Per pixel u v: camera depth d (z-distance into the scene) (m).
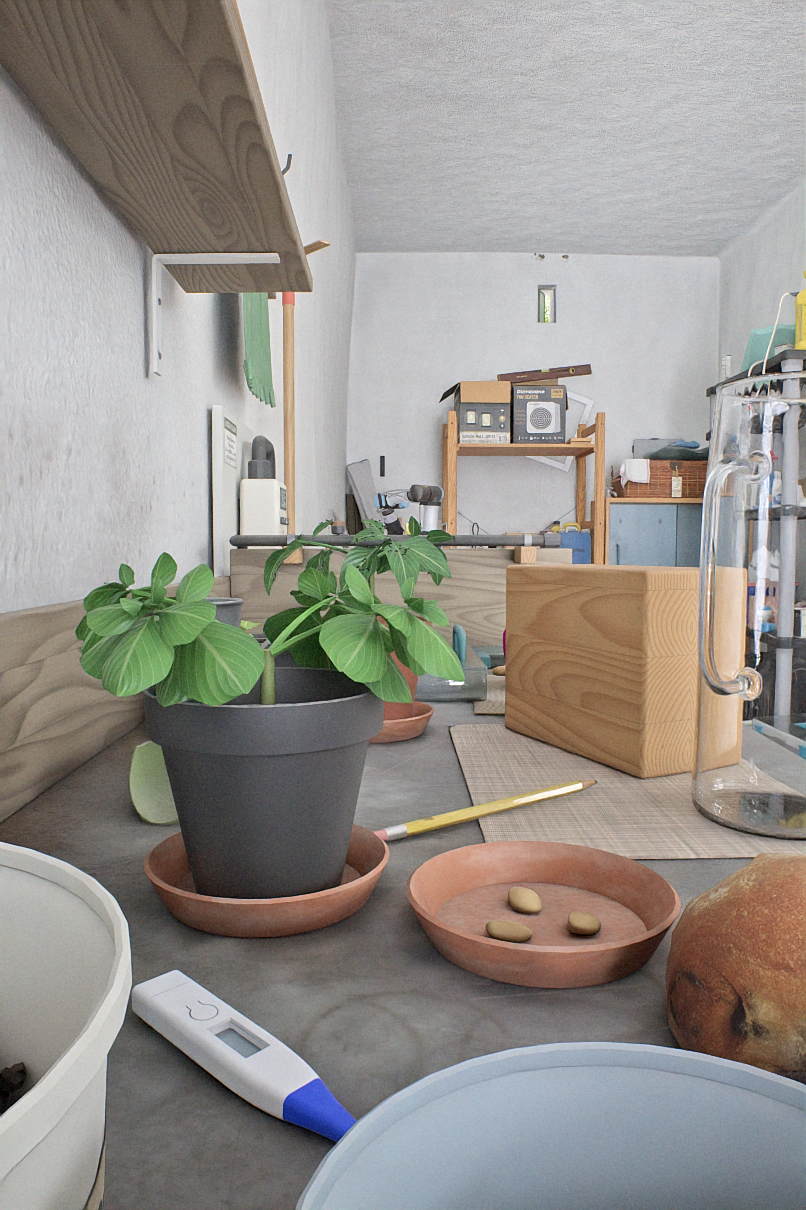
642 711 0.586
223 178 0.722
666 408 5.219
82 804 0.541
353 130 3.587
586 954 0.303
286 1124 0.238
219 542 1.263
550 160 3.885
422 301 5.159
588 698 0.642
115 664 0.305
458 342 5.179
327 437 3.611
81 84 0.565
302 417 2.620
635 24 2.812
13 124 0.585
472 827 0.499
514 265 5.152
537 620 0.704
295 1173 0.218
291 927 0.354
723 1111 0.125
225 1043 0.259
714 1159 0.126
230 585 1.229
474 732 0.747
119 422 0.837
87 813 0.523
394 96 3.313
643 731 0.587
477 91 3.266
